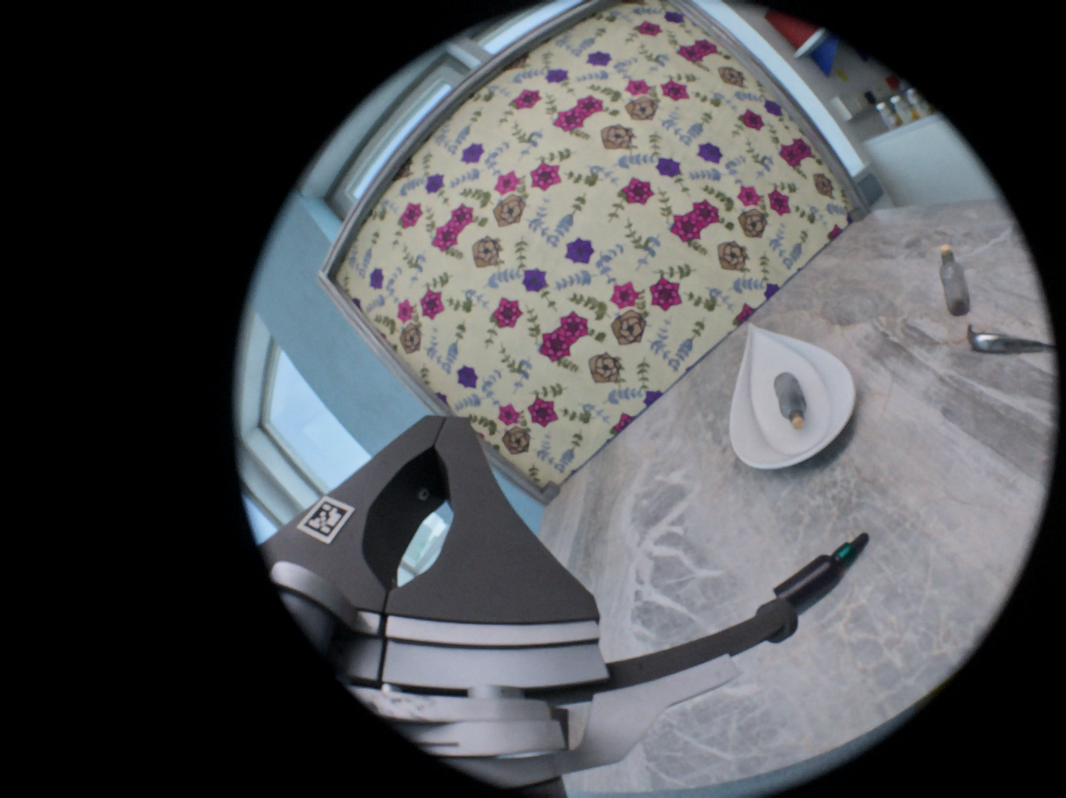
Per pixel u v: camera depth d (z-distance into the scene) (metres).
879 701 0.094
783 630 0.053
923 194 0.719
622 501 0.573
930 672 0.083
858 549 0.209
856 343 0.390
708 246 0.669
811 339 0.488
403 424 0.964
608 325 0.710
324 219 0.611
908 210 0.464
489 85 0.395
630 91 0.469
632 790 0.122
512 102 0.436
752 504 0.354
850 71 0.616
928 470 0.196
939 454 0.193
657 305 0.713
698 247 0.668
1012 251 0.179
